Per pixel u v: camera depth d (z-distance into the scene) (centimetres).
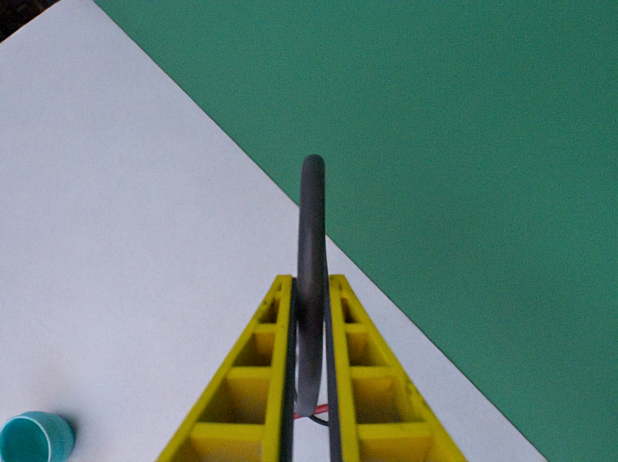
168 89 60.7
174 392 48.3
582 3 11.9
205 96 54.1
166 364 49.2
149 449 46.0
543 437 43.9
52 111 58.5
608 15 11.4
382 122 27.2
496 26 15.4
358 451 5.3
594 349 24.9
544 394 35.9
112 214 54.3
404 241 37.8
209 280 52.7
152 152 57.4
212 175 57.0
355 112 28.9
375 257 46.9
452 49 18.2
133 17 54.0
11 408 45.6
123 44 63.0
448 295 38.3
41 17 64.3
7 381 46.5
